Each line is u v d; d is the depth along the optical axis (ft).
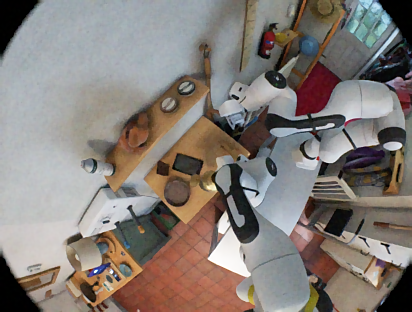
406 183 0.896
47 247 1.154
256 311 0.525
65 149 1.027
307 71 3.913
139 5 0.655
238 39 2.007
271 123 1.287
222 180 1.268
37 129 0.627
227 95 3.537
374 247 1.391
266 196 2.603
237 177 1.206
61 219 1.364
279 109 1.248
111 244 2.609
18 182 0.546
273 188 2.622
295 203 2.497
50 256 1.263
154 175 3.049
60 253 1.571
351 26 2.665
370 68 3.058
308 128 1.101
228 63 2.422
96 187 1.836
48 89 0.562
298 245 4.432
